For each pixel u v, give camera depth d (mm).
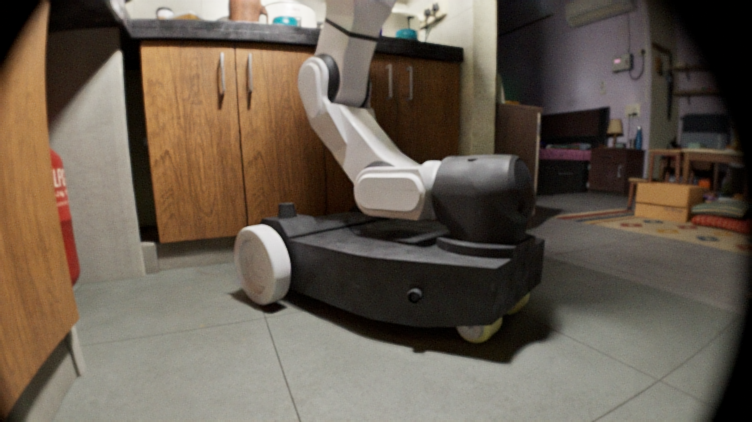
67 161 978
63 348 519
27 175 415
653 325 681
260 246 814
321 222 949
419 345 662
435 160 1502
